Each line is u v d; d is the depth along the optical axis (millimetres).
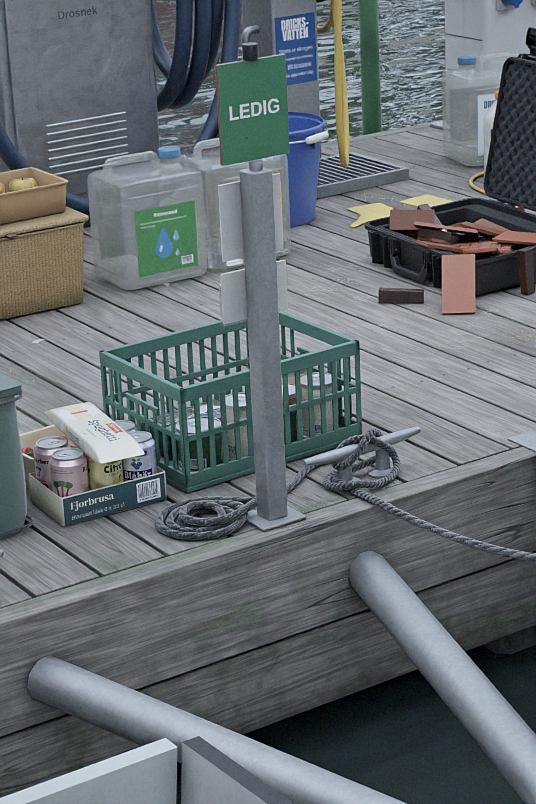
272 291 3219
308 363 3575
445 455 3611
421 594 3538
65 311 4558
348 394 3651
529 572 3678
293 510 3387
